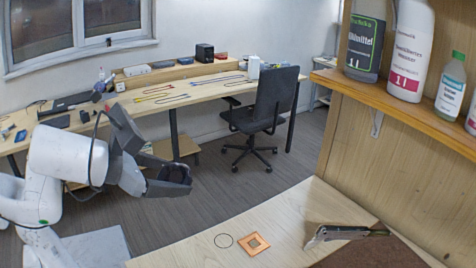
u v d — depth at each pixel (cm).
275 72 181.8
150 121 226.2
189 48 220.0
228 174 227.3
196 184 212.6
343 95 70.4
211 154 254.1
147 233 160.1
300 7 276.3
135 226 164.1
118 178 36.6
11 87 130.9
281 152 262.4
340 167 77.2
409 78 40.0
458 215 42.3
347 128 71.9
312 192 77.9
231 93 179.7
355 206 71.3
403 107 39.3
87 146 32.5
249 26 247.4
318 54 329.8
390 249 54.0
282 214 69.4
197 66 203.9
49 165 27.3
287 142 256.1
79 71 167.6
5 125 118.6
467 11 31.5
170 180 47.5
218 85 189.2
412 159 54.7
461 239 40.6
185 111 245.0
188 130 256.1
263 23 255.8
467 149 27.4
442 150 46.3
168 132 242.7
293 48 296.9
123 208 178.3
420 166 52.7
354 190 73.8
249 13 240.5
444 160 46.0
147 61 201.5
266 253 57.1
